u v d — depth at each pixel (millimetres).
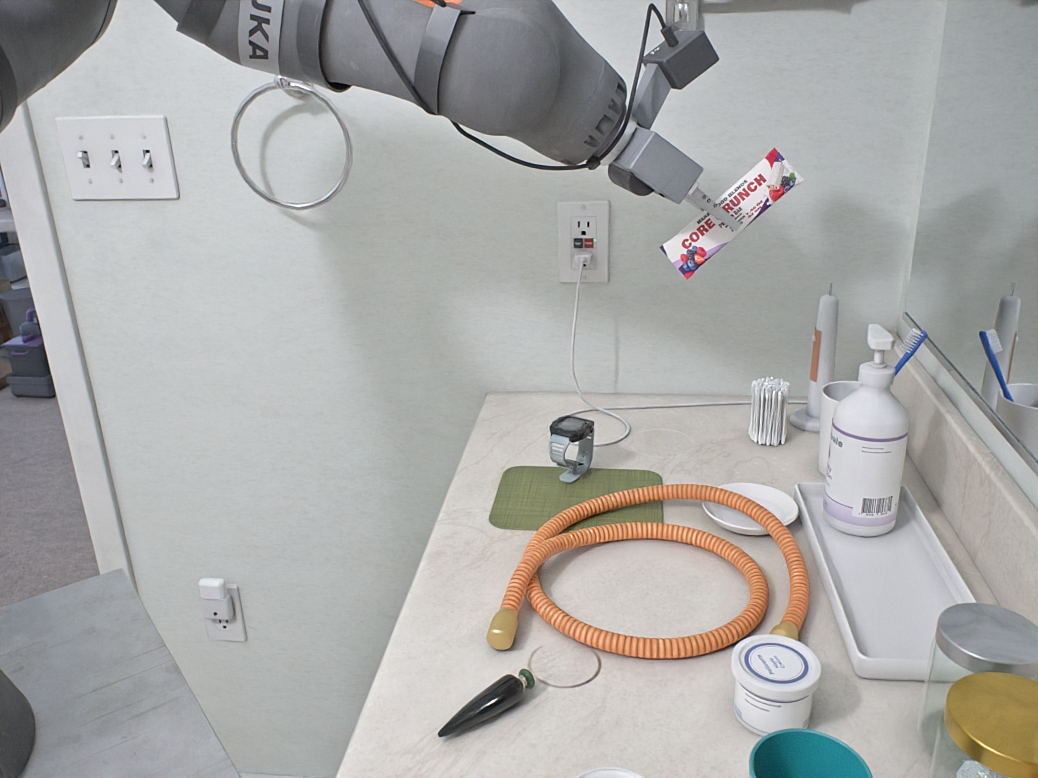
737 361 1283
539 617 836
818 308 1240
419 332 1323
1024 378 819
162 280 1340
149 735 737
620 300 1269
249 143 1247
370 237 1277
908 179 1163
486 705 707
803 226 1201
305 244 1293
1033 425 799
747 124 1161
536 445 1168
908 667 736
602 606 849
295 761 1678
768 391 1119
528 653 790
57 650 841
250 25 746
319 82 788
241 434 1425
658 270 1246
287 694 1618
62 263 1346
